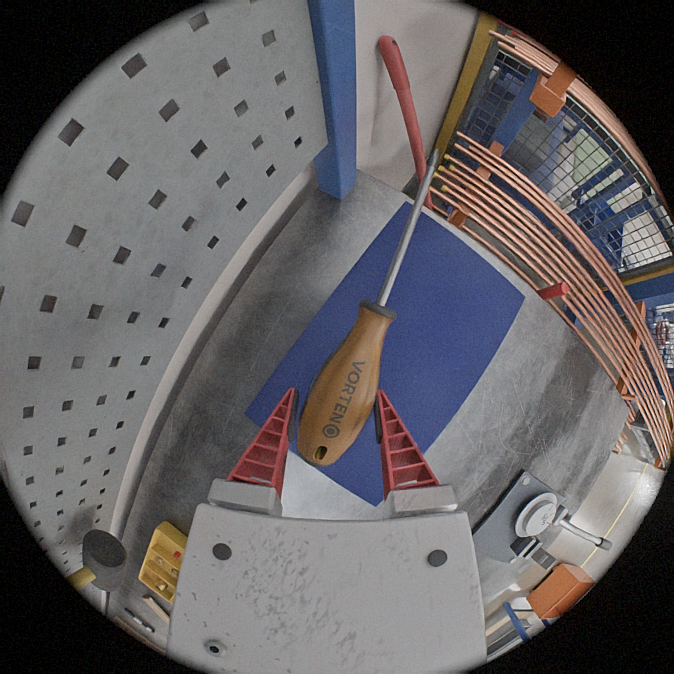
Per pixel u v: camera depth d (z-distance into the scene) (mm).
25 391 78
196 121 102
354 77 159
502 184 1009
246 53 83
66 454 127
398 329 338
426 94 469
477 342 330
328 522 73
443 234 339
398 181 864
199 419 354
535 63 127
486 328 330
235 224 206
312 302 350
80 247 88
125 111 61
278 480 104
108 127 60
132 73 65
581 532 235
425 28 216
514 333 330
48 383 97
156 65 53
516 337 330
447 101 653
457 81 567
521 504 305
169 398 378
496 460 323
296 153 206
